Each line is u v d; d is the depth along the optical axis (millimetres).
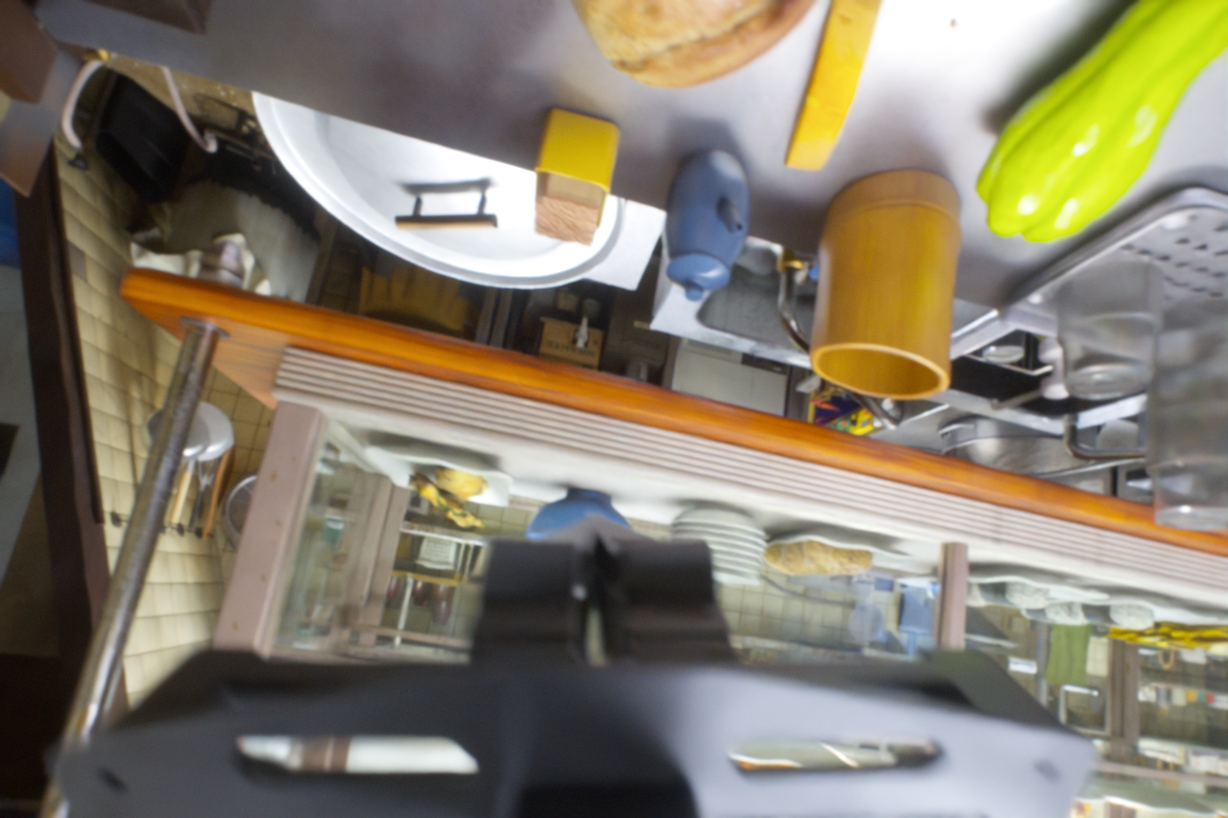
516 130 412
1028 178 314
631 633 104
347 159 745
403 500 692
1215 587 546
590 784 82
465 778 80
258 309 382
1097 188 308
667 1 230
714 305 987
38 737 1962
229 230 1787
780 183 420
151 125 1738
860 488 483
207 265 396
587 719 78
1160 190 371
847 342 381
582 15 260
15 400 2076
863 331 375
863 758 544
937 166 382
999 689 95
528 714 77
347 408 409
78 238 1667
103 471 1577
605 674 75
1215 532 522
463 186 742
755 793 84
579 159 382
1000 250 450
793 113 361
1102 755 706
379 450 464
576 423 442
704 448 460
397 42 358
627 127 393
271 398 571
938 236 382
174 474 385
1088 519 510
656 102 370
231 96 1695
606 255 871
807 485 473
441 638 649
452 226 759
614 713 78
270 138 734
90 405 1578
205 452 1835
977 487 478
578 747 79
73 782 77
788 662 100
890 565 766
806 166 380
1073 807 88
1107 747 804
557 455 437
